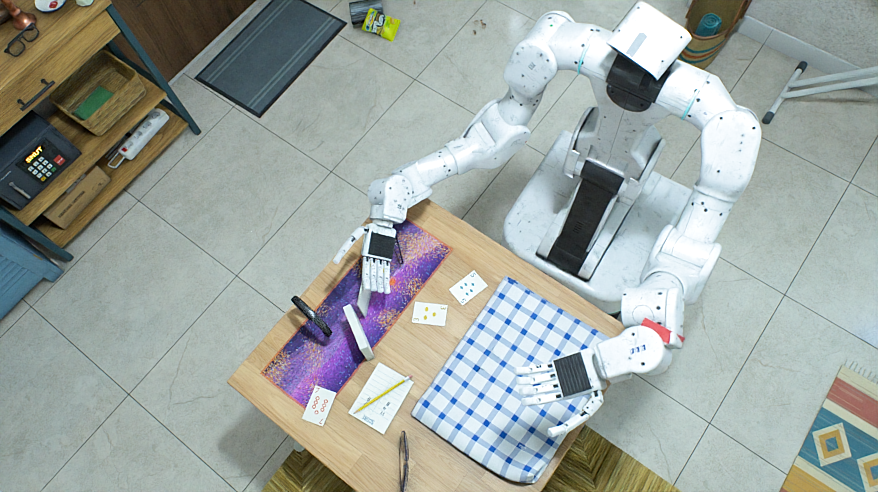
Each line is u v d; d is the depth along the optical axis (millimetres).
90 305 2537
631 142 1482
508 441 1507
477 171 2675
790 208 2527
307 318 1670
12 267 2347
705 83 1241
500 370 1575
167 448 2300
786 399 2243
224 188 2713
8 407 2393
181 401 2364
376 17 2953
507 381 1564
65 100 2466
